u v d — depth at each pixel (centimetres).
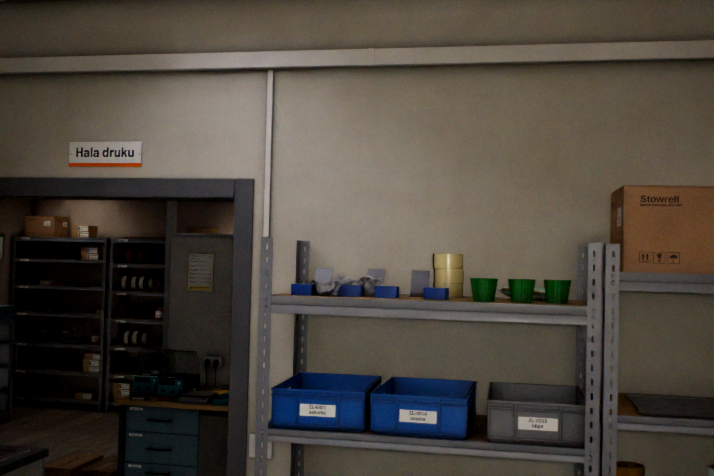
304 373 291.8
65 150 324.9
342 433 248.4
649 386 280.3
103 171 321.5
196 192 313.1
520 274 289.7
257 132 309.9
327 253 303.3
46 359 998.1
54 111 326.4
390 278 298.5
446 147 296.1
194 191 313.3
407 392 285.2
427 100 297.9
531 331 288.3
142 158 318.5
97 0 324.3
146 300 1014.4
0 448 396.9
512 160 291.4
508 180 291.5
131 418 541.9
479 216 293.0
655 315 280.6
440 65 296.2
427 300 251.1
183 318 606.9
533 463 286.8
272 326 306.4
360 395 250.7
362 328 299.9
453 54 292.6
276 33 309.7
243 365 307.4
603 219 284.8
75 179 322.9
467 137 294.7
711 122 279.1
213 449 560.3
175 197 315.2
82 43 324.9
